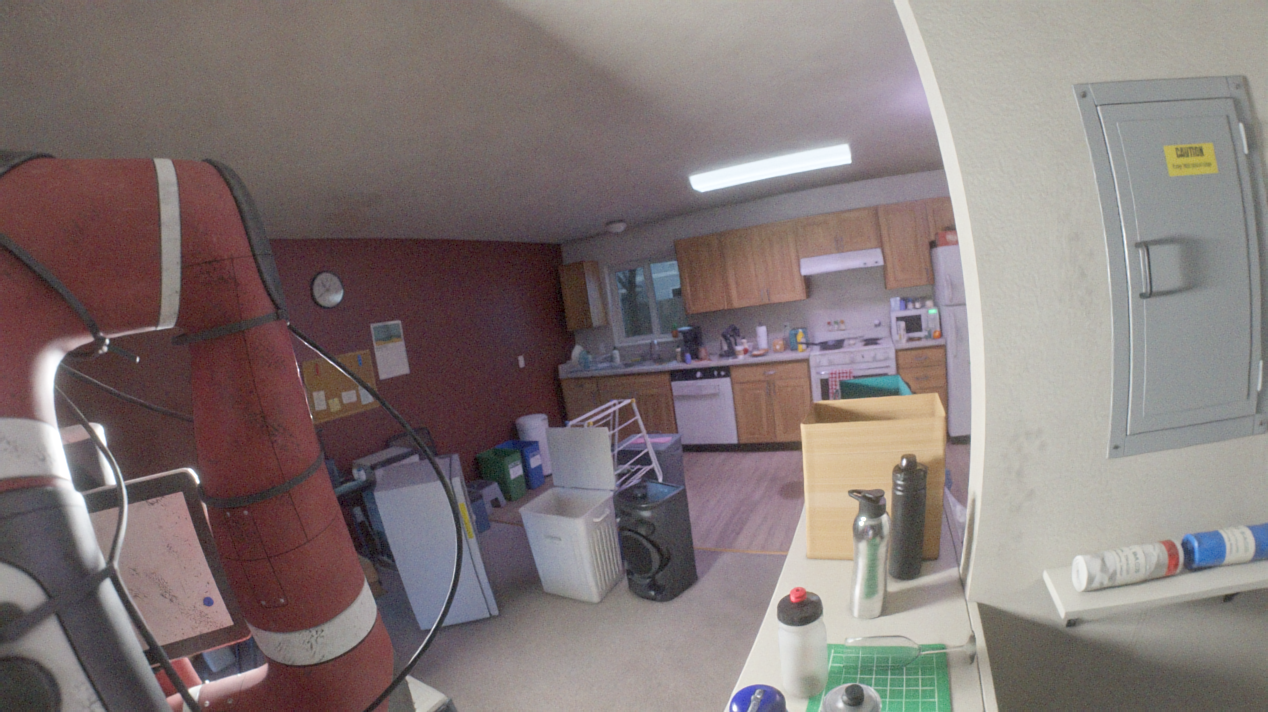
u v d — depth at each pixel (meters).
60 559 0.082
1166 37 0.338
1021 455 0.584
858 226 3.823
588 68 1.535
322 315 2.976
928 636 0.596
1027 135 0.515
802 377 4.019
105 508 0.205
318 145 1.585
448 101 1.566
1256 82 0.262
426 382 3.797
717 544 2.762
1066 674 0.527
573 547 2.294
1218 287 0.361
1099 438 0.508
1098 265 0.487
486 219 3.694
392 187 2.376
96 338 0.137
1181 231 0.390
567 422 2.703
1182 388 0.413
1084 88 0.442
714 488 3.668
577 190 3.318
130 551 0.215
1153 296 0.432
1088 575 0.453
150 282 0.160
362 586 0.280
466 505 2.213
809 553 0.952
